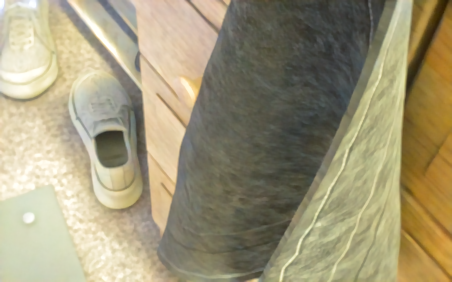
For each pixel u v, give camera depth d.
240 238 0.488
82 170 1.143
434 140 0.377
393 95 0.296
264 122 0.384
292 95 0.360
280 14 0.320
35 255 1.046
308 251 0.343
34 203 1.092
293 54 0.336
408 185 0.420
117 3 1.243
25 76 1.170
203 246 0.509
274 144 0.399
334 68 0.329
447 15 0.323
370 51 0.260
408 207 0.433
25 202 1.092
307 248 0.341
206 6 0.523
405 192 0.431
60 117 1.196
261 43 0.340
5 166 1.138
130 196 1.098
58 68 1.246
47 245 1.056
